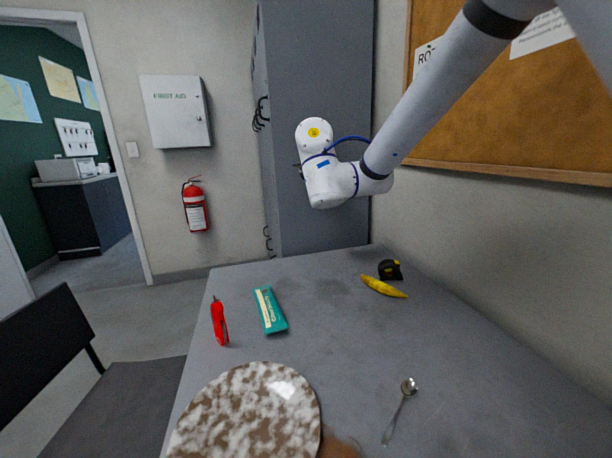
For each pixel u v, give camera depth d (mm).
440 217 792
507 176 572
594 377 460
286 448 383
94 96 3913
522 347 552
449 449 377
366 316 671
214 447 389
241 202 2274
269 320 626
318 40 970
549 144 475
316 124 643
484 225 644
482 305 677
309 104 1027
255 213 2334
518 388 463
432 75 403
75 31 3179
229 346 591
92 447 652
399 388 473
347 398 459
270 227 1807
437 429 404
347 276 873
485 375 491
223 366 538
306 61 980
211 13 1843
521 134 521
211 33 1875
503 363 515
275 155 1047
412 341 581
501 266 611
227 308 730
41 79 2895
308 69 990
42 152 2788
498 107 561
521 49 502
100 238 2930
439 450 377
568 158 449
